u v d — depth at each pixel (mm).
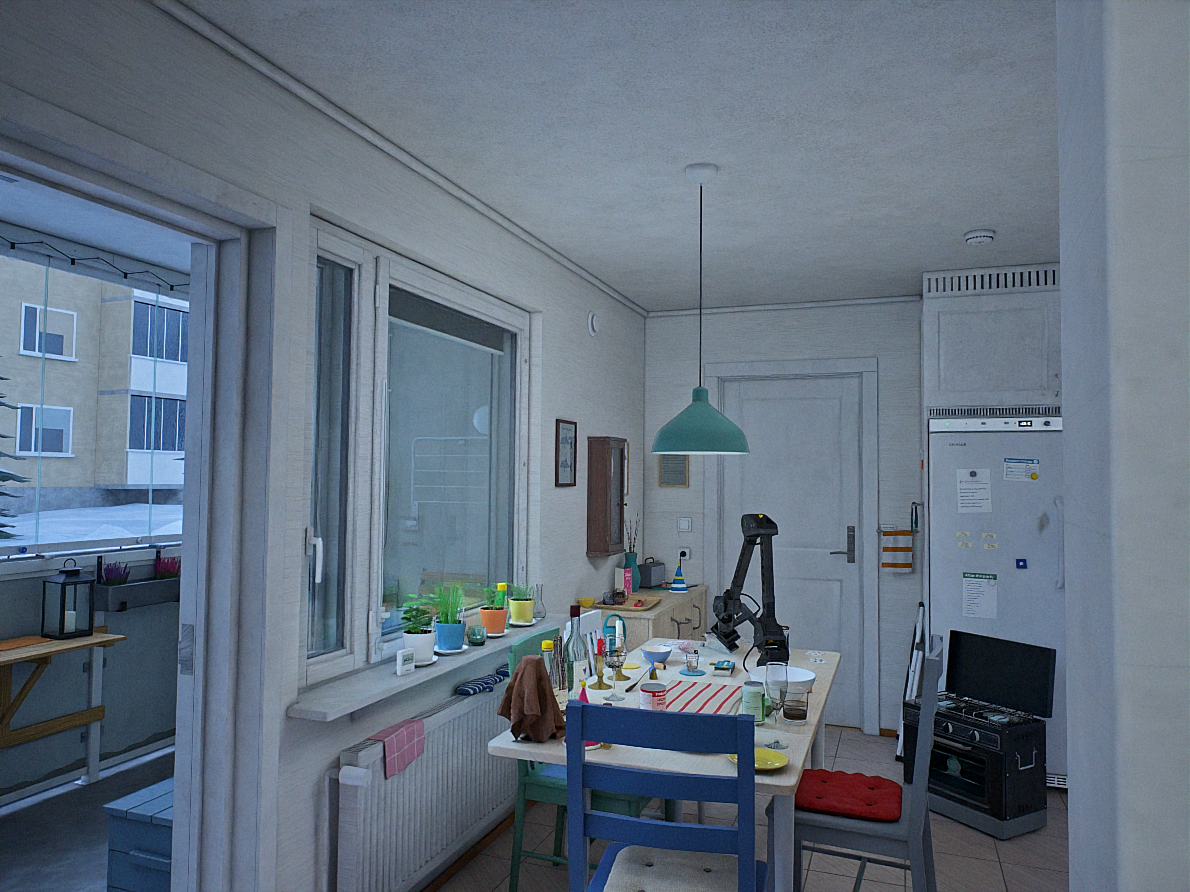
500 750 2181
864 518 4798
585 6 1871
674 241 3720
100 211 1963
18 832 3341
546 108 2391
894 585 4737
